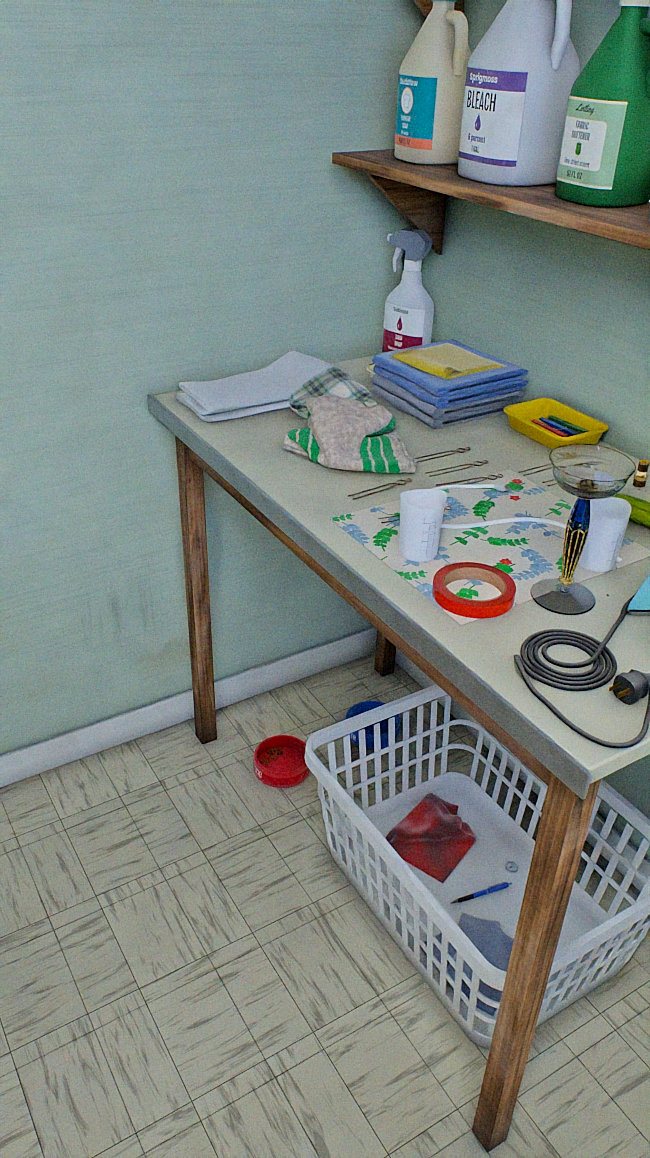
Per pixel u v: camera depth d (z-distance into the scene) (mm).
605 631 1107
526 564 1234
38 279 1554
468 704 1133
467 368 1646
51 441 1706
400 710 1872
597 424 1578
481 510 1363
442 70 1476
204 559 1890
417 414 1648
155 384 1763
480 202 1363
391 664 2379
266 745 2119
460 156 1439
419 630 1100
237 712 2253
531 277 1655
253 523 2054
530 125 1343
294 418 1647
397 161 1586
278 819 1962
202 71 1533
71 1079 1480
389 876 1591
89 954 1675
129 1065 1502
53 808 1972
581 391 1623
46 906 1760
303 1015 1584
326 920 1750
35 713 1987
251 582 2135
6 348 1581
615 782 1820
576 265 1557
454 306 1862
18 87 1402
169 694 2167
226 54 1541
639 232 1135
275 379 1727
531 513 1359
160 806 1985
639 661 1058
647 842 1609
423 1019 1584
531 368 1717
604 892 1821
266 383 1709
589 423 1593
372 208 1829
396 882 1825
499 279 1728
